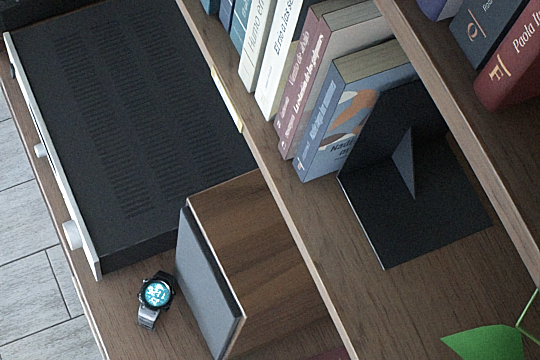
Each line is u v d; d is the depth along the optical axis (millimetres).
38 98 1230
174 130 1210
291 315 1049
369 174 724
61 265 2072
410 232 706
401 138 693
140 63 1248
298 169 720
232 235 962
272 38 652
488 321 681
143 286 1156
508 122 391
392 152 720
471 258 700
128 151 1200
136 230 1160
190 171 1189
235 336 1027
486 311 684
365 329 680
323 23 543
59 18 1276
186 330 1214
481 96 392
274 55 662
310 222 711
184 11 792
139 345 1207
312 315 1127
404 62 566
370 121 626
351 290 691
